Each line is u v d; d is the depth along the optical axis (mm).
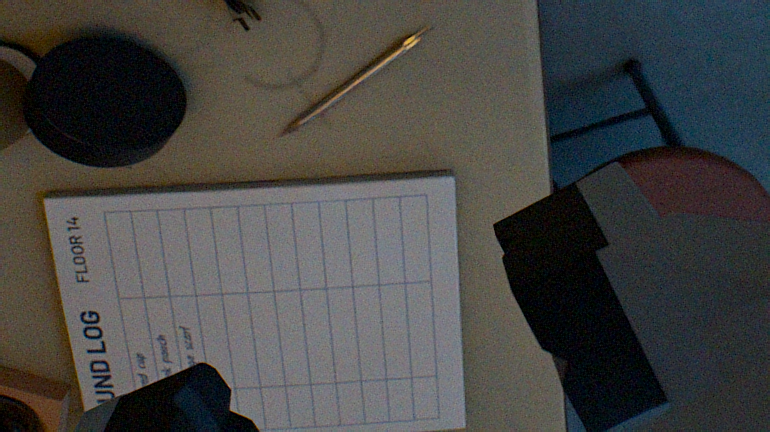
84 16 544
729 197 942
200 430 80
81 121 475
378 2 559
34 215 567
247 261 571
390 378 598
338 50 563
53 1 540
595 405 73
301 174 577
